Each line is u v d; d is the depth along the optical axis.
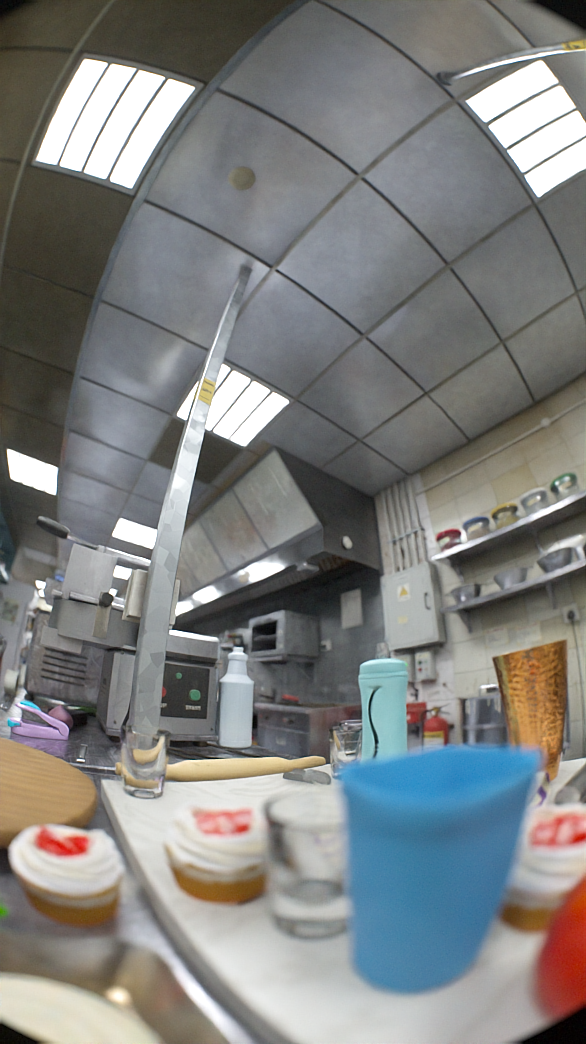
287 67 0.351
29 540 4.092
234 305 0.963
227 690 0.679
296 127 0.609
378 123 0.552
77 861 0.075
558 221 0.685
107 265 1.107
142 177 0.754
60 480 2.704
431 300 1.274
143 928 0.062
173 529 0.530
